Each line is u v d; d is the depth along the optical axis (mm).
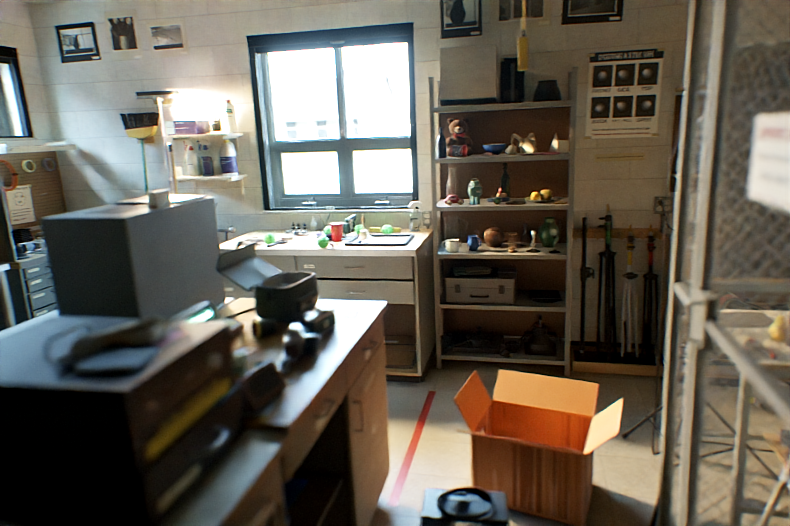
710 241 1630
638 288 3879
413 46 3862
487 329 4168
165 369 1140
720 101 1557
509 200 3767
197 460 1229
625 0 3519
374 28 3885
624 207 3783
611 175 3756
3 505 1160
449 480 2697
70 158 4634
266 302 2230
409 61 3889
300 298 2272
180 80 4276
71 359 1162
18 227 4295
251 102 4192
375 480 2351
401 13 3821
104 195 4643
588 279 3939
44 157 4515
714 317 1607
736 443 2181
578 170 3794
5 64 4375
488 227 3999
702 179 1648
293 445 1526
